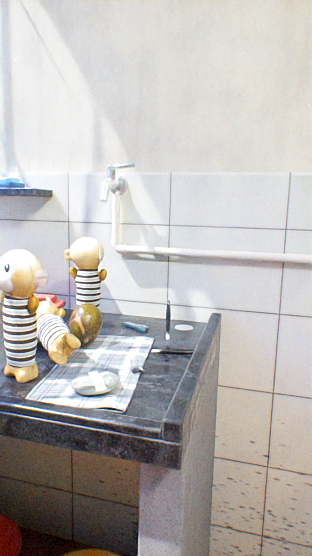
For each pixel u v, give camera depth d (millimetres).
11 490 1308
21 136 1112
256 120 944
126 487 1188
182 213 1015
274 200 952
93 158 1066
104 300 1112
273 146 943
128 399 607
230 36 931
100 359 761
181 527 563
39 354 787
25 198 1128
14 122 1111
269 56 916
